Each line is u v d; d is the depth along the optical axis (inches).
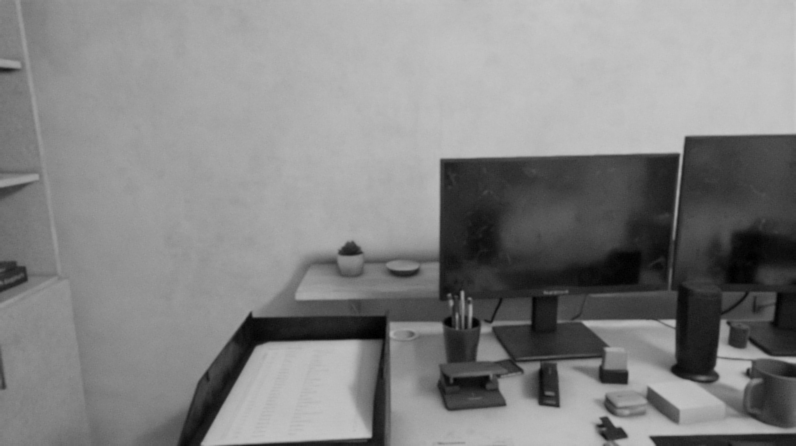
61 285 65.35
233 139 68.56
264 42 66.24
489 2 65.33
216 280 72.25
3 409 56.22
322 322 40.07
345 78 67.07
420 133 68.40
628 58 66.62
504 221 49.19
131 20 65.78
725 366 48.12
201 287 72.45
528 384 45.15
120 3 65.41
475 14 65.59
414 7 65.43
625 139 68.55
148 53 66.53
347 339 40.35
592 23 65.81
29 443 60.01
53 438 63.95
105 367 74.69
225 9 65.51
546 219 49.56
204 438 28.50
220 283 72.34
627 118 68.04
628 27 65.91
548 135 68.45
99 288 72.46
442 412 41.18
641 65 66.78
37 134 62.76
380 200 70.10
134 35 66.12
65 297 66.08
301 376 34.47
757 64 66.79
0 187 63.92
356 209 70.34
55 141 68.65
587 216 49.90
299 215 70.50
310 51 66.44
